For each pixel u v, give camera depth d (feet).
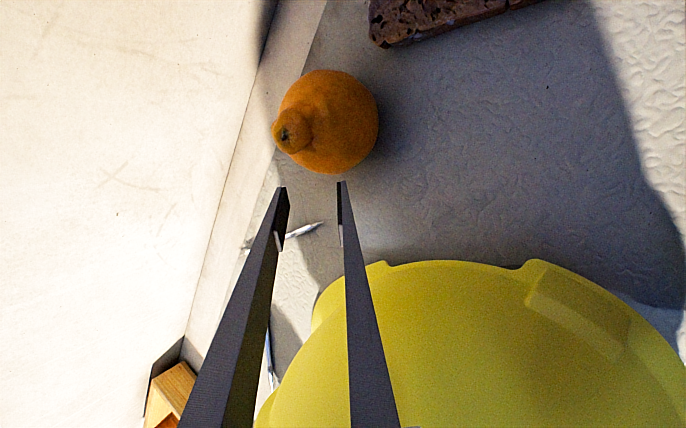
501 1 0.602
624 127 0.586
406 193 0.829
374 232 0.900
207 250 1.314
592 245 0.652
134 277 1.091
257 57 0.963
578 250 0.666
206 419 0.231
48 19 0.555
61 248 0.826
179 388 1.478
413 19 0.682
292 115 0.639
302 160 0.721
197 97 0.887
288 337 1.174
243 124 1.064
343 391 0.473
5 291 0.769
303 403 0.518
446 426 0.392
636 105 0.570
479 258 0.772
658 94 0.552
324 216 0.974
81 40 0.612
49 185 0.717
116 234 0.937
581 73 0.600
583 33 0.585
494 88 0.679
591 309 0.509
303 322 1.118
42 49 0.573
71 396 1.176
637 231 0.609
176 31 0.742
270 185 1.056
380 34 0.720
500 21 0.647
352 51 0.818
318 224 0.975
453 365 0.440
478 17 0.639
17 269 0.764
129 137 0.802
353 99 0.677
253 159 1.075
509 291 0.562
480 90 0.693
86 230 0.854
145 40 0.702
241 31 0.872
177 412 1.399
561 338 0.477
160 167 0.925
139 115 0.790
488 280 0.596
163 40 0.732
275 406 0.615
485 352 0.451
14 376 0.926
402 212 0.846
